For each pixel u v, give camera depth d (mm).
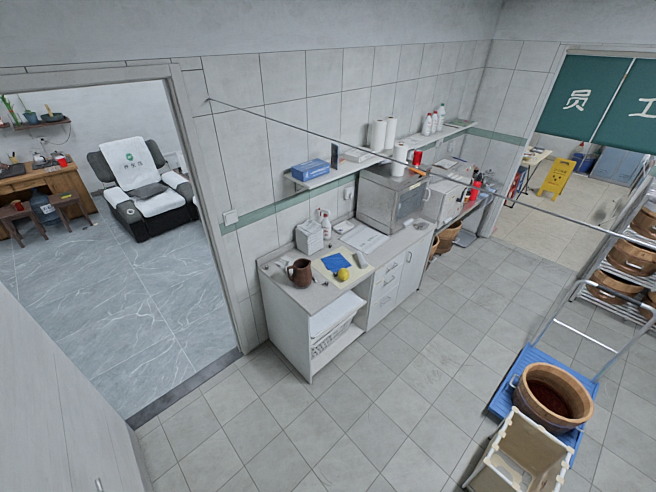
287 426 2033
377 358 2450
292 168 1819
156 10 1132
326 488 1761
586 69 2598
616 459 1884
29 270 3307
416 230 2465
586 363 2420
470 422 2057
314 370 2251
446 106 2927
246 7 1337
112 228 3992
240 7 1321
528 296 3016
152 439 1966
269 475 1811
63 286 3108
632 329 2692
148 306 2892
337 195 2373
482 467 1546
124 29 1094
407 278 2649
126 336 2613
